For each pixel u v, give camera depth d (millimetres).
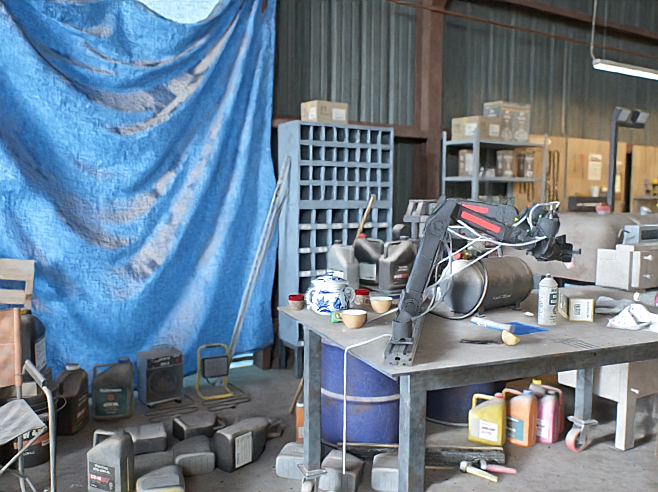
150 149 3935
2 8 3377
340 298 2379
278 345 4913
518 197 5927
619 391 3116
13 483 2798
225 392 4107
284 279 4542
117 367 3582
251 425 3012
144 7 3894
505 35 5964
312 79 4876
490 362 1755
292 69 4775
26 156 3599
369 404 3127
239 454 2933
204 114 4222
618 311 2435
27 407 2573
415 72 5407
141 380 3824
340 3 4954
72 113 3633
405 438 1765
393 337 1818
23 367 2649
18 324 2673
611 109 6951
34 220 3661
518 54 6083
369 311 2504
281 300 4601
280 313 4625
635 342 2001
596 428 3513
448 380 1778
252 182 4442
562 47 6418
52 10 3558
